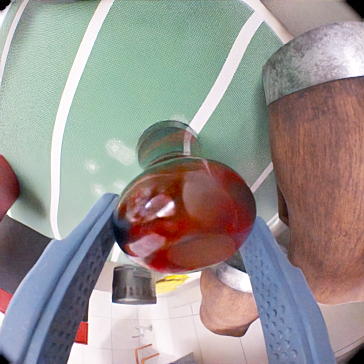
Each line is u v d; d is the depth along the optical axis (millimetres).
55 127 86
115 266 249
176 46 69
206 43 69
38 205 129
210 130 112
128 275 221
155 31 60
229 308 117
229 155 130
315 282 52
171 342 388
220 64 80
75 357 236
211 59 77
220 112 104
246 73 84
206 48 71
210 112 103
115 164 118
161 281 307
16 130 72
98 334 476
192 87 90
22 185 107
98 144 104
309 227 53
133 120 99
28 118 72
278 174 73
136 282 214
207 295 145
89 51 59
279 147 62
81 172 116
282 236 273
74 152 103
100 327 528
